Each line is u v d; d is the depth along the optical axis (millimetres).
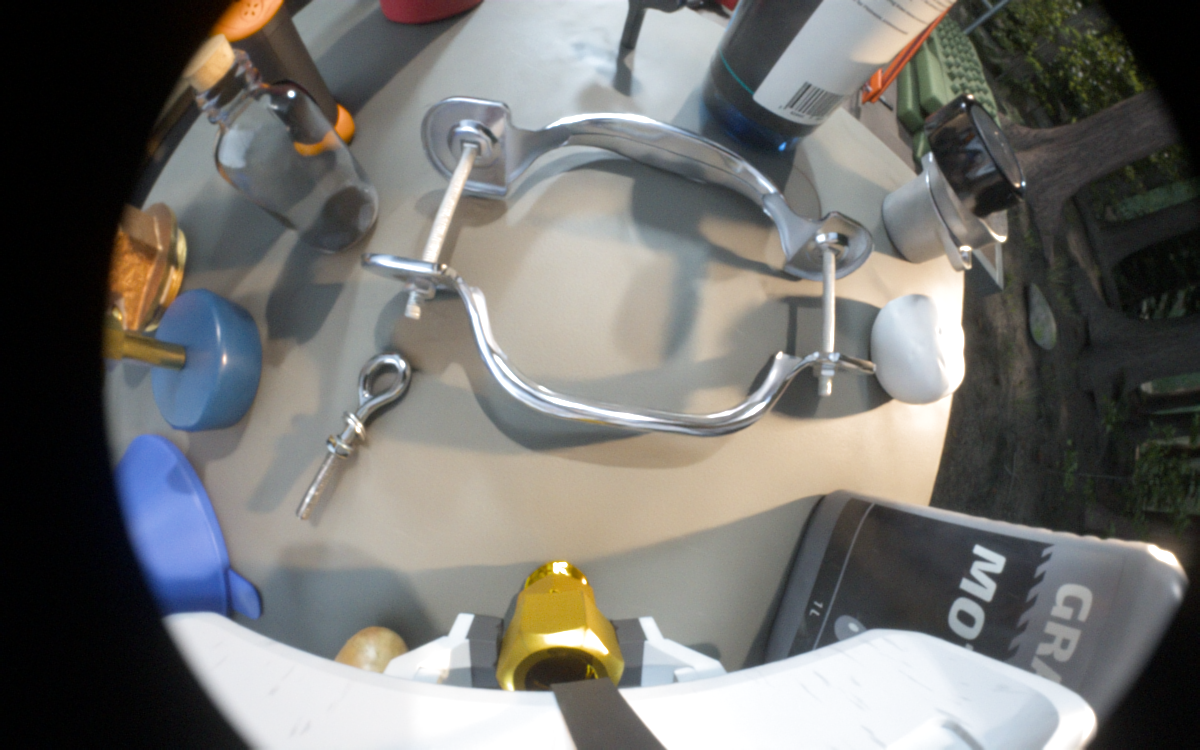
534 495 131
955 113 113
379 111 122
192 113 78
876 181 219
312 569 95
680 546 146
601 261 150
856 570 124
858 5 84
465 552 119
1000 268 524
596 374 144
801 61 118
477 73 140
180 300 64
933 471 204
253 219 98
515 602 122
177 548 53
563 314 143
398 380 114
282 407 100
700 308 162
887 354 172
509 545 125
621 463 143
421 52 130
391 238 123
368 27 119
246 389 89
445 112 100
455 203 111
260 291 99
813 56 113
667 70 175
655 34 177
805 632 131
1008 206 122
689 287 161
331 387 109
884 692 52
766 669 67
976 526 92
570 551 132
